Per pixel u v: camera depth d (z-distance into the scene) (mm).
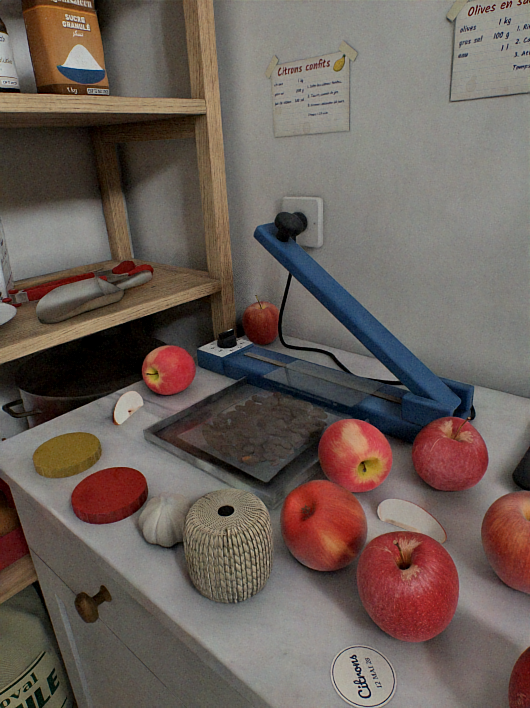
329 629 384
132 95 1041
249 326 900
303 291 910
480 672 348
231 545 381
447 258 713
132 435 657
